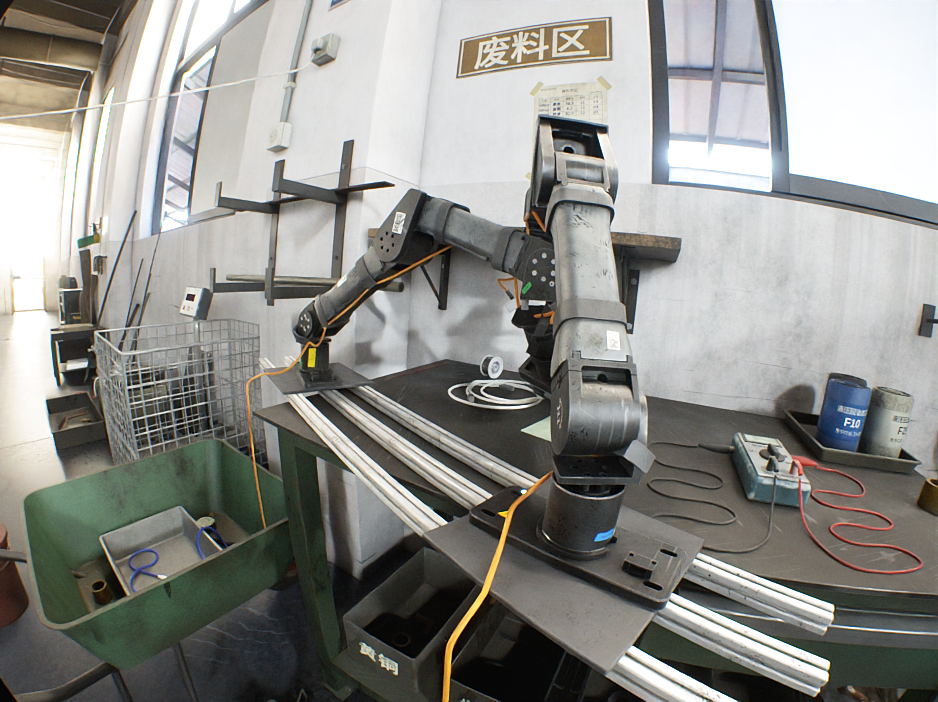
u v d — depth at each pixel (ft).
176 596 1.655
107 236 8.261
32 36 7.686
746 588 0.771
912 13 1.520
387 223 1.825
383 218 3.413
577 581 0.830
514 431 2.059
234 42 6.212
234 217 5.535
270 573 2.471
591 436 0.882
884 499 1.168
